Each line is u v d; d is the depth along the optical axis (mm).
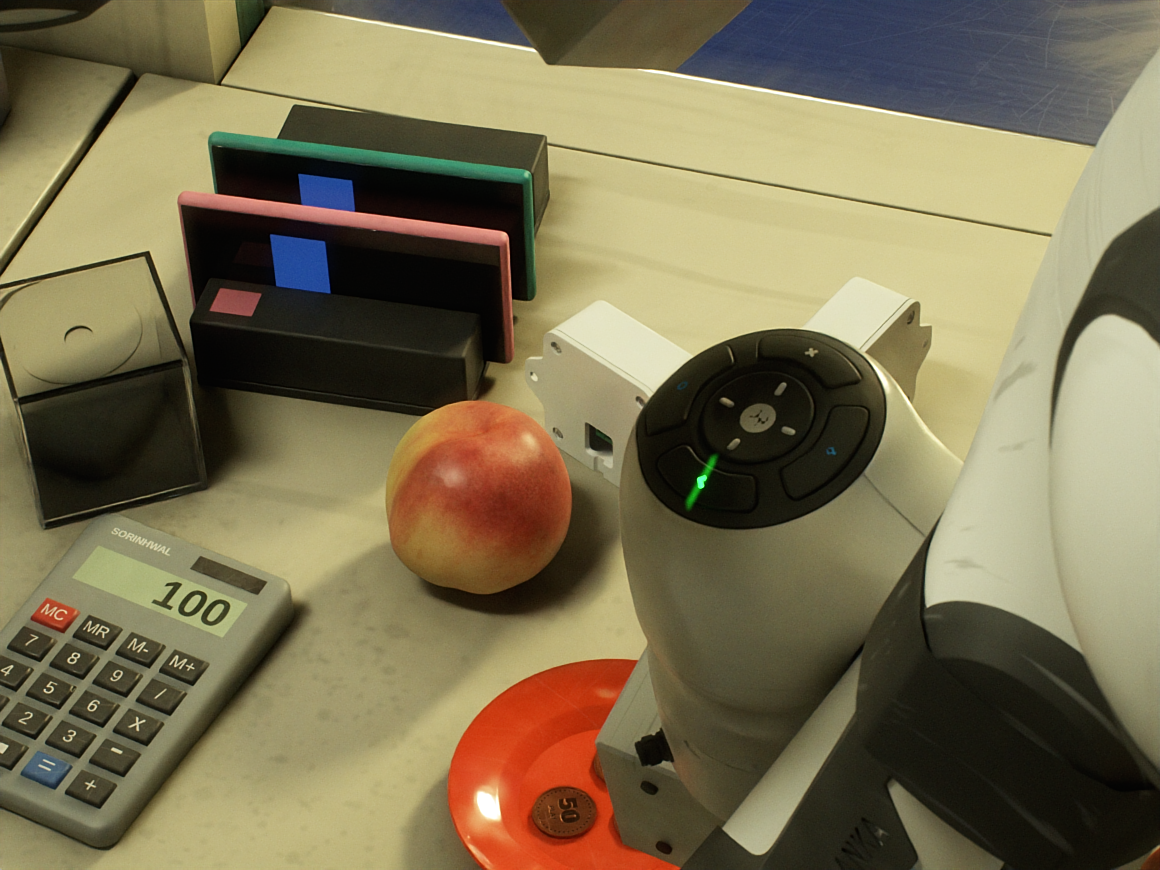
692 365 783
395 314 1280
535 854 1099
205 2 1445
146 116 1455
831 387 760
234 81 1475
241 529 1240
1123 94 1452
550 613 1201
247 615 1178
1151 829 599
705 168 1415
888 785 621
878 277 1353
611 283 1353
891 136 1430
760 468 749
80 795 1115
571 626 1195
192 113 1456
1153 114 499
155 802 1131
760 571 751
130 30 1472
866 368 765
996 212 1386
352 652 1187
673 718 854
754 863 711
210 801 1131
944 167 1412
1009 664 572
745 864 718
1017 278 1350
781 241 1373
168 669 1157
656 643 814
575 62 713
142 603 1185
